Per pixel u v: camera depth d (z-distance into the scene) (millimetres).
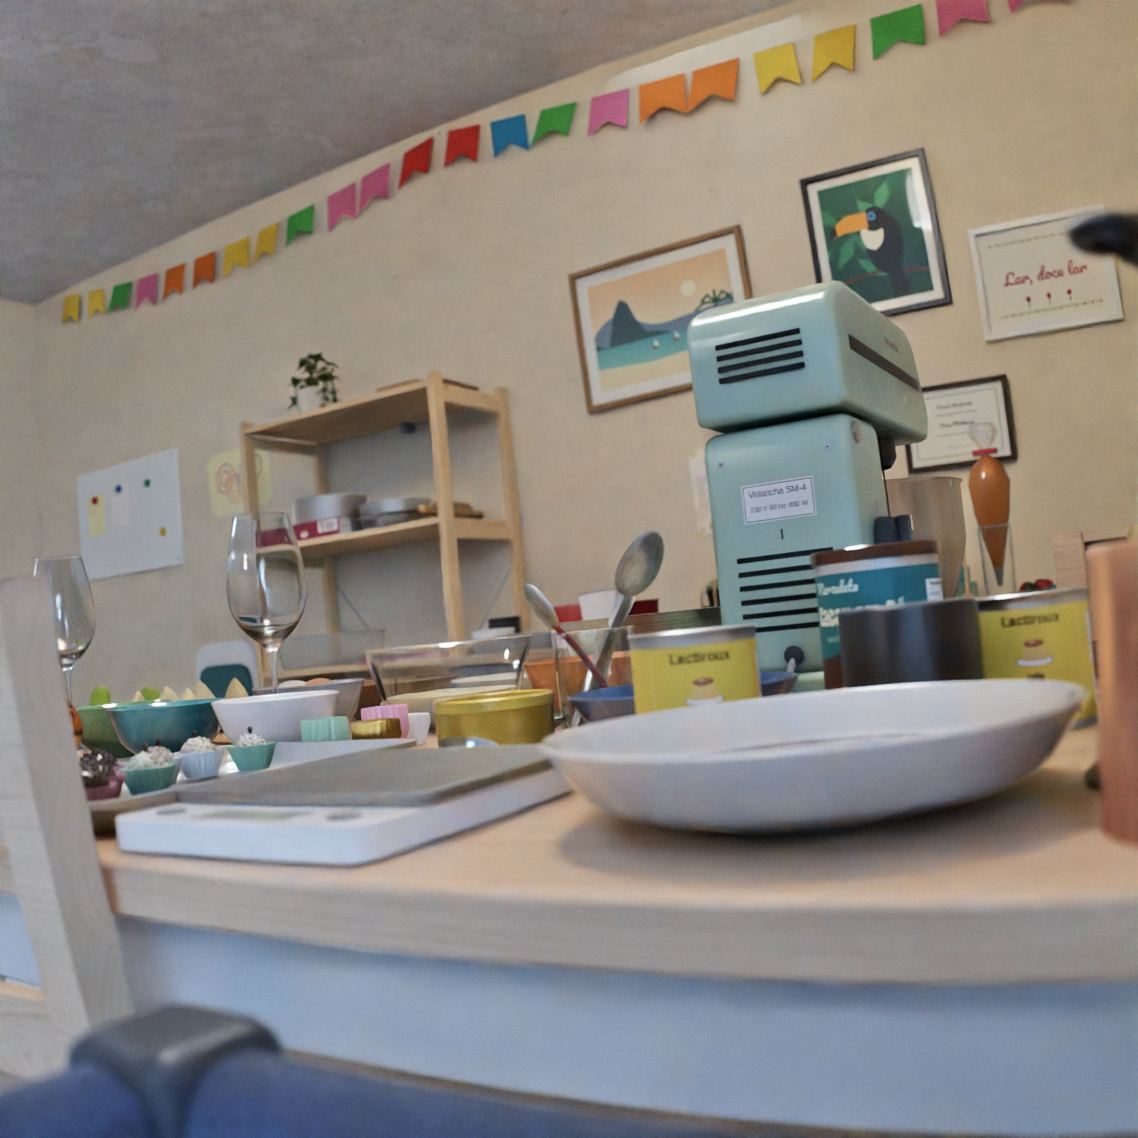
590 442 2954
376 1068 2134
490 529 2920
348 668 2905
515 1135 219
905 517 880
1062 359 2349
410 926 403
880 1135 1609
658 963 352
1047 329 2349
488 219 3126
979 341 2444
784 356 868
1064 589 617
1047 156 2355
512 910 381
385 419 3137
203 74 2709
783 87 2679
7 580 454
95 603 4023
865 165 2543
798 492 868
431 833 486
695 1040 404
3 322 4130
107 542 3967
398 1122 232
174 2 2346
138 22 2400
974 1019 352
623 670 974
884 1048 368
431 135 3235
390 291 3303
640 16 2690
